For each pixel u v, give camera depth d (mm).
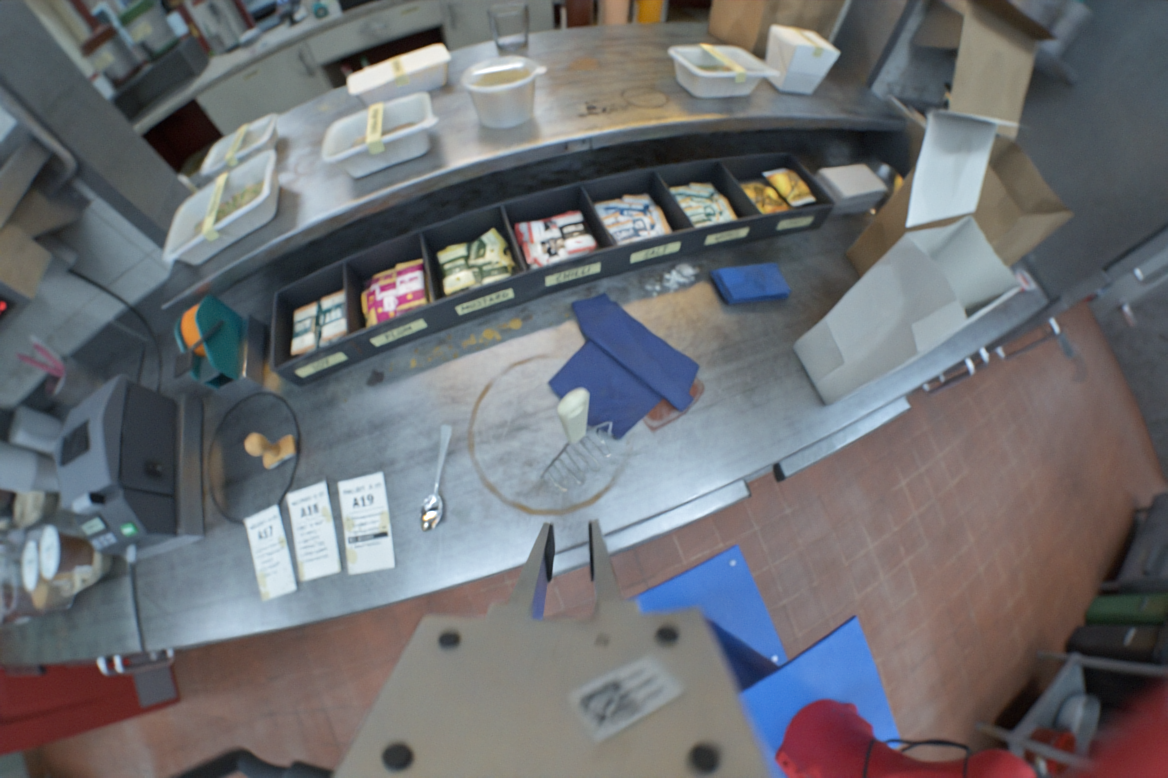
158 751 823
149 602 379
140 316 486
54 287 324
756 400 509
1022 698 938
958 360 541
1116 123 279
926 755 923
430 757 51
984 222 327
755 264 590
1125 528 1163
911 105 590
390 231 614
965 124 217
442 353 530
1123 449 1358
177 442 432
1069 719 625
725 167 608
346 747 987
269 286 581
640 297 562
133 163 327
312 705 1035
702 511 528
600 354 521
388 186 451
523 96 447
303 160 490
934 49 524
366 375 519
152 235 402
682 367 517
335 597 414
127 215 344
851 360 431
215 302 438
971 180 270
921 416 1446
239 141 467
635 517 458
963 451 1386
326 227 452
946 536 1256
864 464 1374
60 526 398
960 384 1505
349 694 1066
